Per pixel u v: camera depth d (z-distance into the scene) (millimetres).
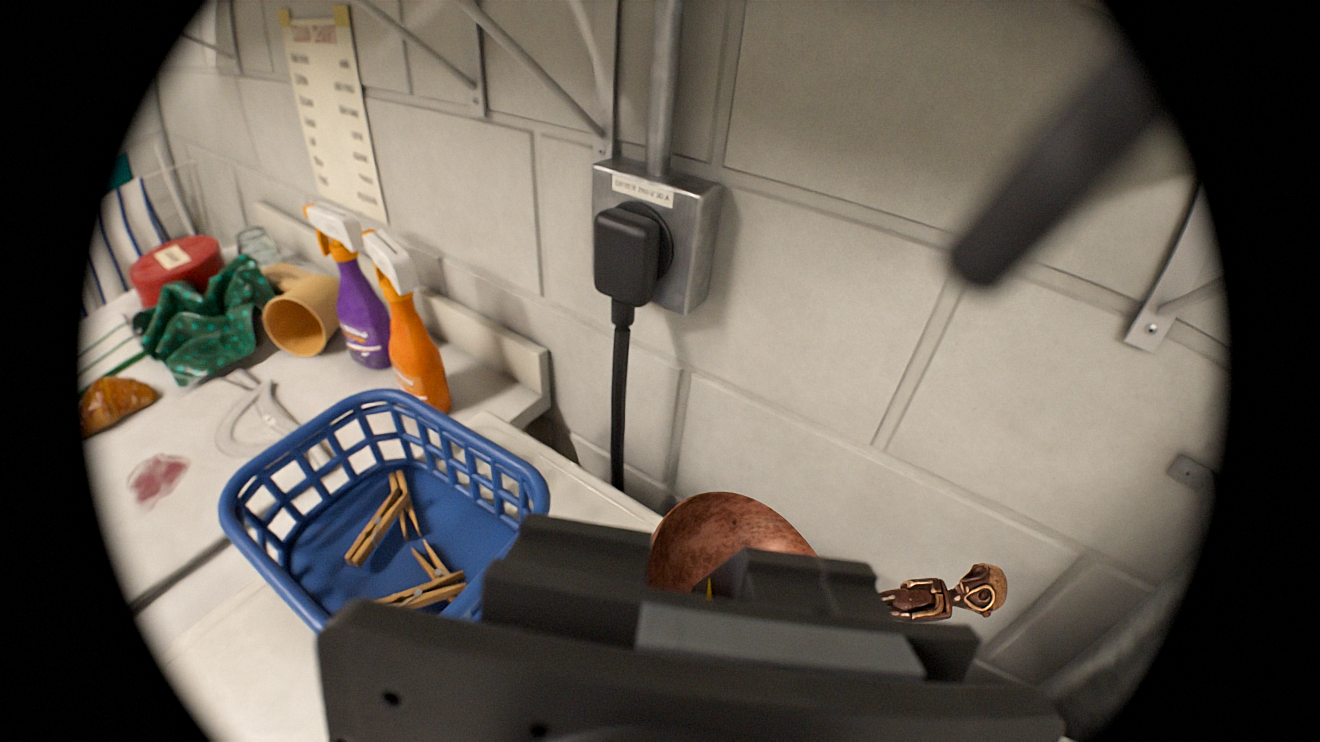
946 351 373
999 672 494
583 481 470
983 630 477
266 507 495
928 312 366
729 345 487
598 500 455
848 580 91
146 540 438
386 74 573
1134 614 320
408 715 60
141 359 671
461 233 641
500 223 588
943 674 73
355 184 729
